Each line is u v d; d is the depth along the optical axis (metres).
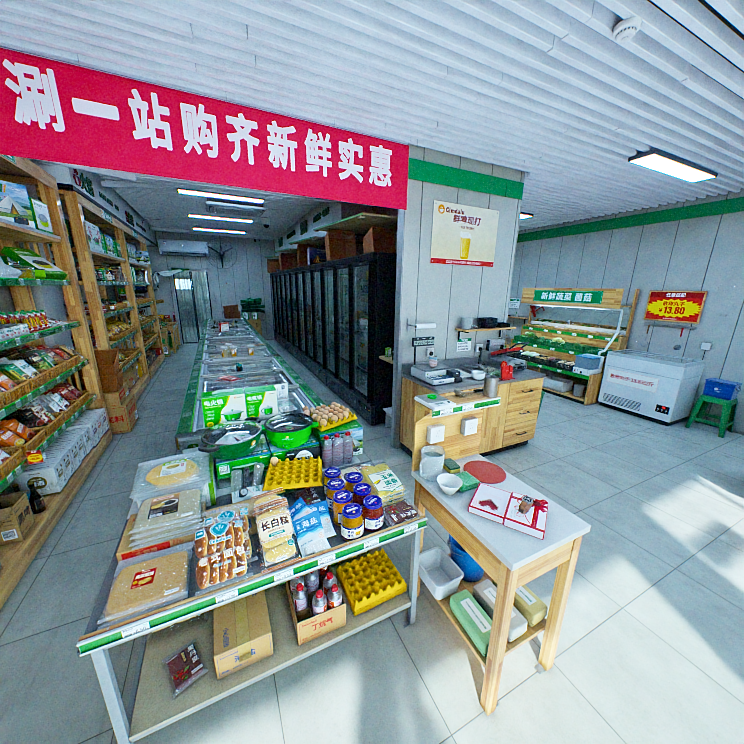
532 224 5.877
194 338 10.394
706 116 2.152
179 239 8.650
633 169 3.113
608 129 2.427
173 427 3.909
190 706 1.202
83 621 1.653
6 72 1.596
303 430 1.863
